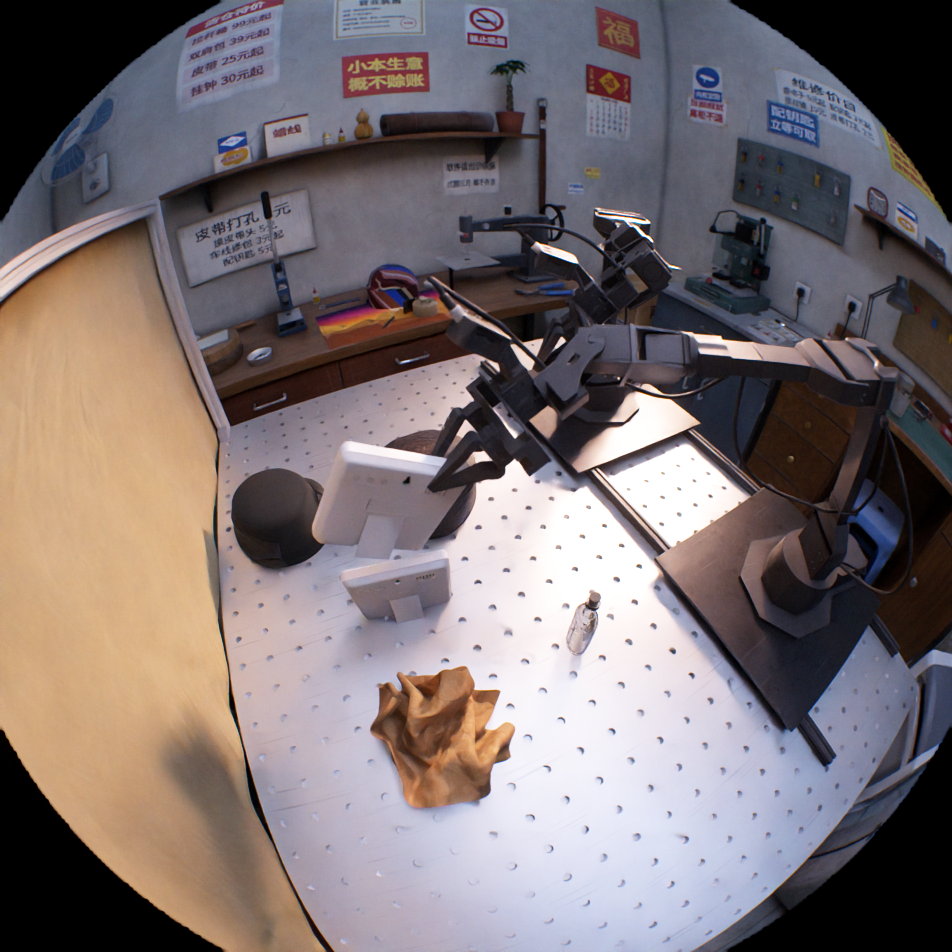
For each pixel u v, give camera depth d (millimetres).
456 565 681
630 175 1715
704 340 367
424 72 1052
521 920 279
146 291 583
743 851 294
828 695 437
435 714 430
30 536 195
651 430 887
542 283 1542
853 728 382
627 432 882
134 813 159
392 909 290
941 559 682
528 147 1445
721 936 362
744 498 763
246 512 641
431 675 496
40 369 238
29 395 214
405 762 446
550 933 258
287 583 653
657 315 1772
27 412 210
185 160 896
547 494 791
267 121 958
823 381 310
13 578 152
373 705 509
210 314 1335
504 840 371
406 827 384
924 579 762
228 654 549
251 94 844
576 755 451
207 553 637
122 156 714
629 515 728
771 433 1364
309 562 687
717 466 836
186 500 628
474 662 558
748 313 1494
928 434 794
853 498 401
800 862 227
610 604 616
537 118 1355
